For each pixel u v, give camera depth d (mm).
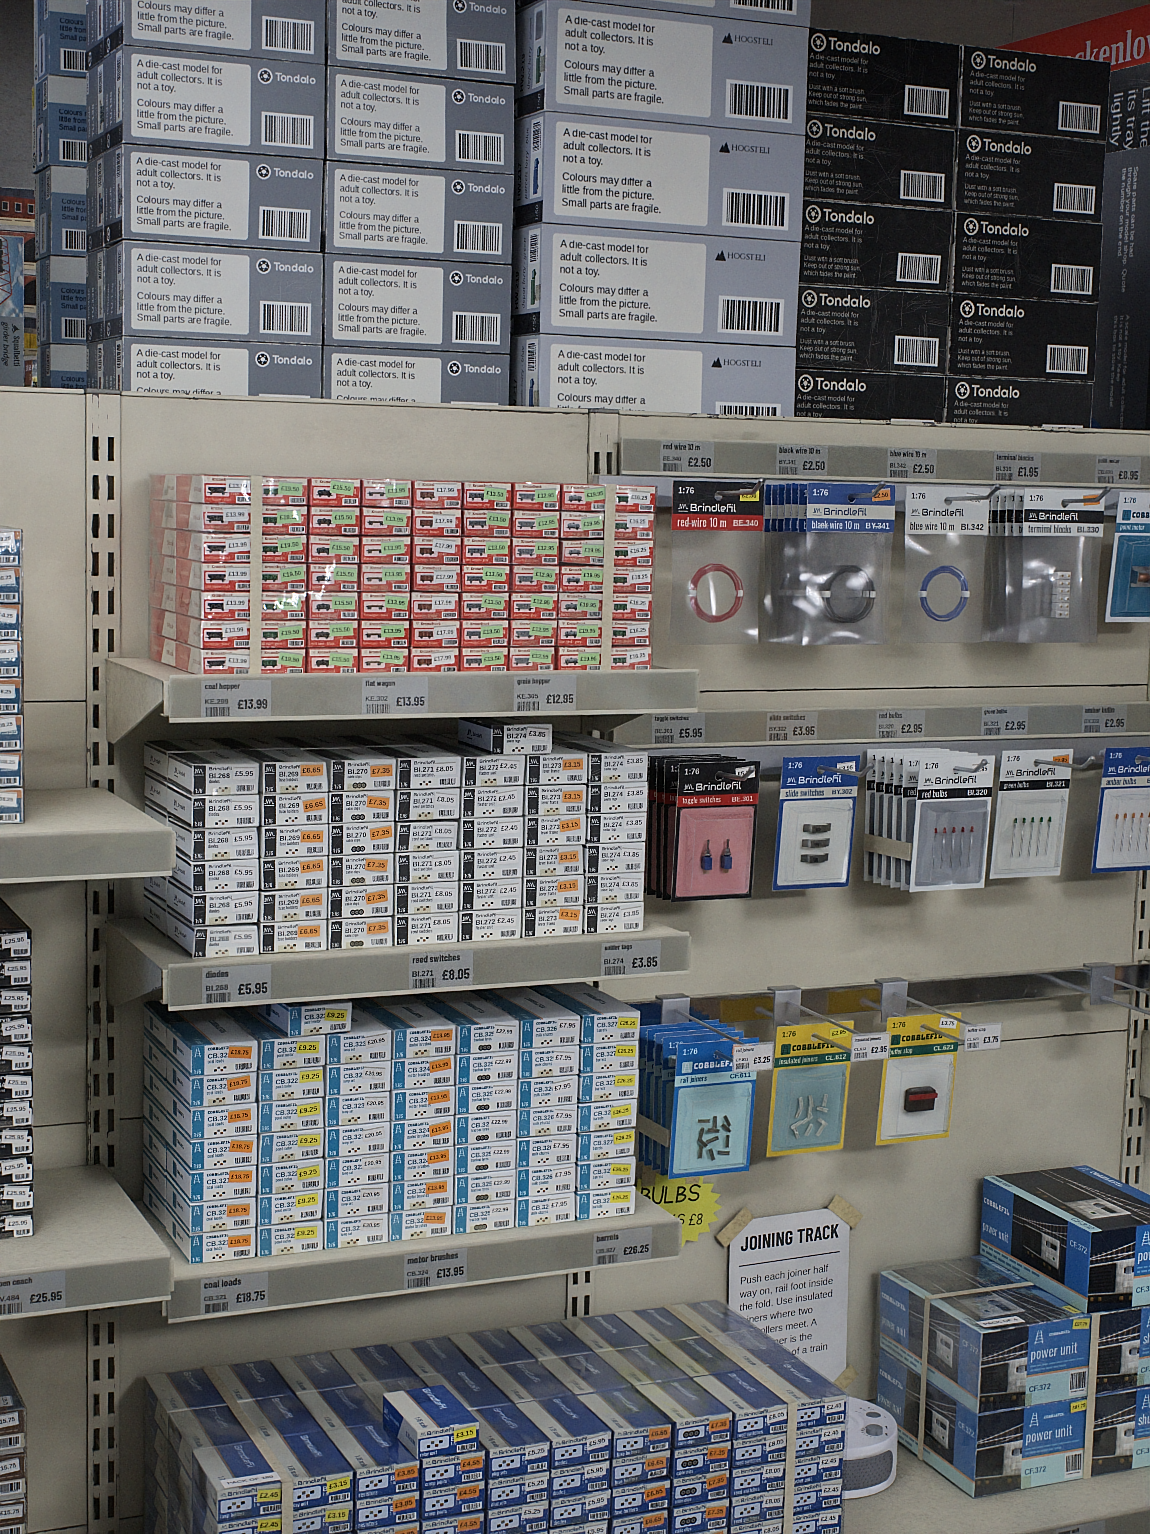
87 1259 1914
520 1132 2137
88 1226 1997
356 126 2276
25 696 2099
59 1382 2194
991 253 2585
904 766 2366
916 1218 2567
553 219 2328
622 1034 2165
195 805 1970
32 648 2096
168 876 2060
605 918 2141
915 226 2542
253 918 2005
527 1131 2139
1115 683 2584
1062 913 2594
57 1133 2162
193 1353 2244
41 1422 2191
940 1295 2450
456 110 2316
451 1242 2100
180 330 2232
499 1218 2137
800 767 2337
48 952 2137
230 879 1992
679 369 2407
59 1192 2088
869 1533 2290
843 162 2499
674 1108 2258
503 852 2091
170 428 2121
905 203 2536
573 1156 2161
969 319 2584
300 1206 2056
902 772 2387
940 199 2553
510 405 2416
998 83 2562
